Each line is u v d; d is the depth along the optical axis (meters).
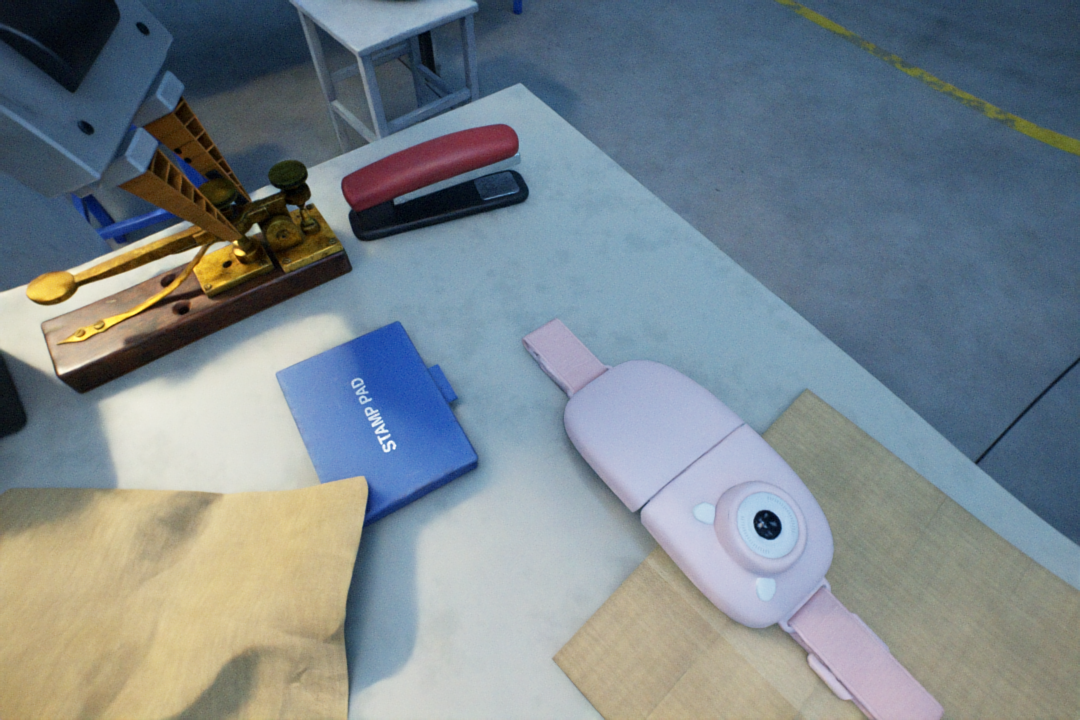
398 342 0.396
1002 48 2.169
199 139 0.371
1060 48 2.151
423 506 0.352
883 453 0.376
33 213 0.718
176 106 0.348
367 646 0.310
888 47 2.167
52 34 0.270
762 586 0.296
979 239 1.629
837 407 0.398
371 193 0.434
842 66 2.083
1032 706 0.302
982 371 1.386
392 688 0.300
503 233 0.476
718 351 0.420
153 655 0.297
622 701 0.296
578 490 0.360
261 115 1.823
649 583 0.328
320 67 1.477
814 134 1.857
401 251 0.462
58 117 0.269
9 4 0.268
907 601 0.326
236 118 1.813
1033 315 1.485
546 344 0.405
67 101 0.276
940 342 1.428
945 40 2.203
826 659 0.297
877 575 0.334
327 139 1.767
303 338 0.415
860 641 0.302
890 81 2.043
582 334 0.424
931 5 2.342
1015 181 1.770
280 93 1.888
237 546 0.331
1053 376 1.385
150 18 0.341
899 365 1.387
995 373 1.384
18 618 0.303
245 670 0.288
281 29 2.099
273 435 0.374
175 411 0.381
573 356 0.399
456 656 0.309
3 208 0.702
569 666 0.304
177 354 0.404
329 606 0.291
